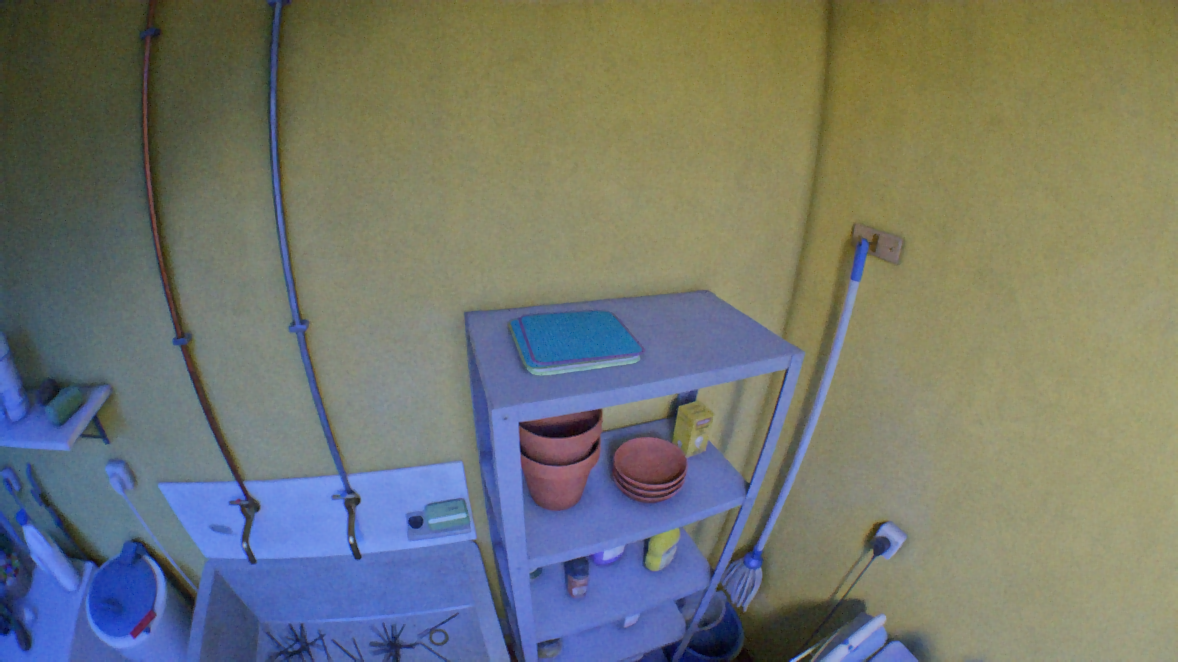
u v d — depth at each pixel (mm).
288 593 901
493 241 816
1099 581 308
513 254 841
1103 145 345
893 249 833
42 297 412
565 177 818
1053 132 439
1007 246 582
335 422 830
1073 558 387
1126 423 337
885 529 838
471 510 1063
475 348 708
